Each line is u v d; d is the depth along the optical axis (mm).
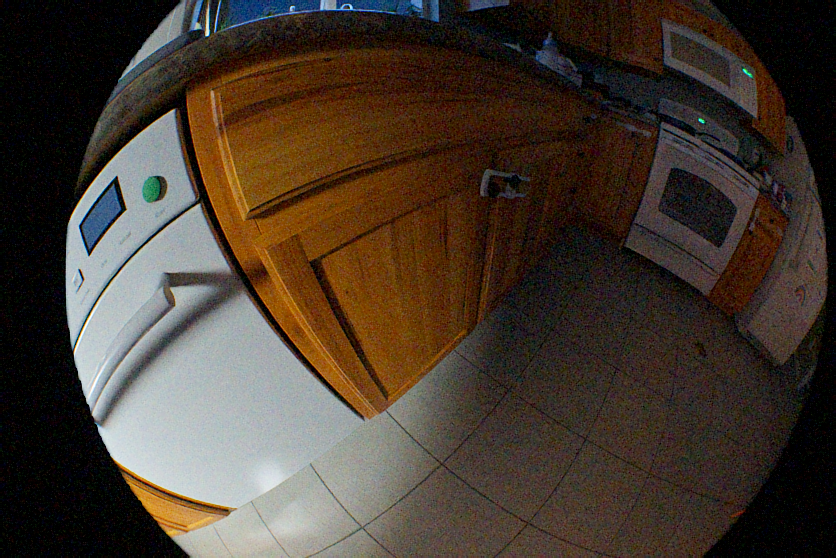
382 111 220
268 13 227
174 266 124
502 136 413
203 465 162
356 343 378
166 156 77
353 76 172
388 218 306
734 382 477
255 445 272
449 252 467
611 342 841
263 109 129
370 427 633
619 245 1363
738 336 668
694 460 328
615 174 1137
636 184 1060
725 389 482
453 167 356
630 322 909
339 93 174
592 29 712
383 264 348
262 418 275
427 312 508
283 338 276
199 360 168
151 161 64
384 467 535
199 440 164
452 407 696
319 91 158
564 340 873
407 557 303
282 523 303
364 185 276
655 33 447
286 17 79
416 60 210
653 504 283
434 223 393
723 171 510
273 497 371
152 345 105
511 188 493
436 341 610
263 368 256
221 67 77
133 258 75
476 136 354
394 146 258
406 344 503
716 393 496
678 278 1131
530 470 516
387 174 293
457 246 478
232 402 220
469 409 689
